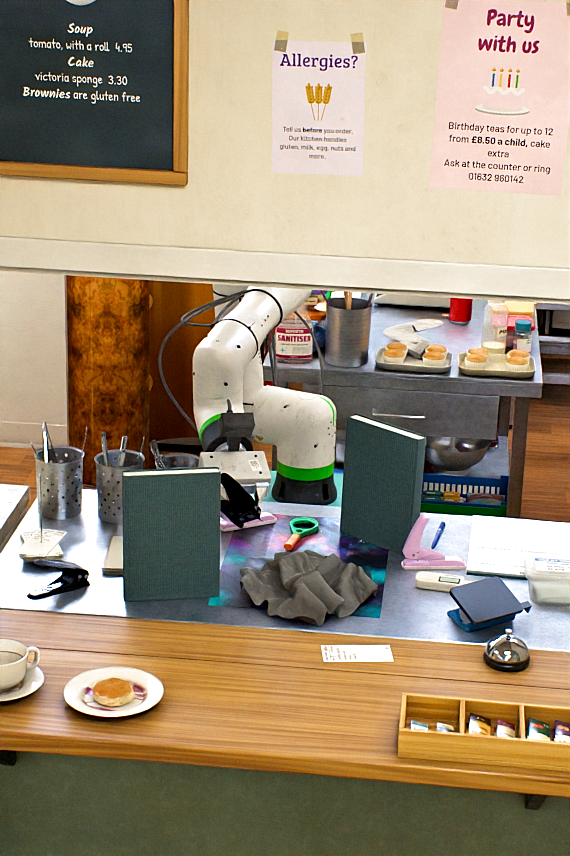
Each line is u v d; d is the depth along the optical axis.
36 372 6.408
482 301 5.333
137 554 3.267
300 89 2.725
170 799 3.197
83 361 5.724
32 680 2.969
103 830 3.235
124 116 2.762
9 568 3.424
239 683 3.011
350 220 2.789
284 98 2.733
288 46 2.704
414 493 3.478
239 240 2.820
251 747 2.813
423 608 3.309
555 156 2.718
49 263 2.850
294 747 2.817
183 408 6.272
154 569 3.283
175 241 2.833
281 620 3.243
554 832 3.133
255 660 3.092
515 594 3.380
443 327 5.061
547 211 2.750
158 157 2.778
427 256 2.796
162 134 2.765
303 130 2.747
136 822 3.222
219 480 3.243
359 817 3.167
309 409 3.940
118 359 5.713
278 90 2.729
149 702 2.909
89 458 5.836
